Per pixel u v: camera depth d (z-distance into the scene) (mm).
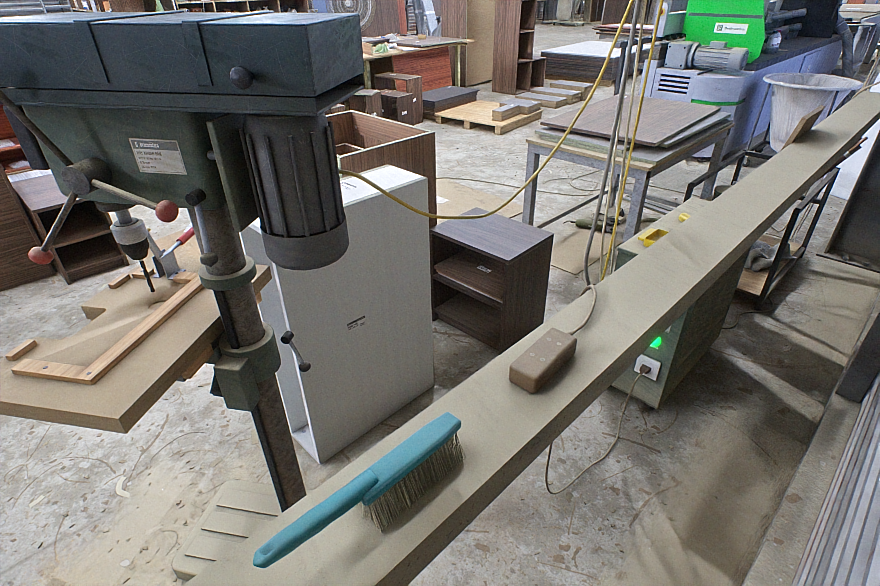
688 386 2066
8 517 1588
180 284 1129
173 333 974
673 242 1201
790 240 3181
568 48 8084
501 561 1456
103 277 2858
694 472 1710
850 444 1493
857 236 2941
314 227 827
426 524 590
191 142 766
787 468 1720
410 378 1945
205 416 1947
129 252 963
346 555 559
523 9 6821
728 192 1471
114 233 939
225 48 643
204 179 799
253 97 673
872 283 2734
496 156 4700
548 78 8098
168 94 693
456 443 662
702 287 1094
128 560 1467
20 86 726
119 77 691
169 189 818
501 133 5334
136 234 950
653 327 932
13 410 830
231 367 995
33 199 2673
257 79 657
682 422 1901
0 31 687
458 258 2345
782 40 5523
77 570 1444
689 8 4353
